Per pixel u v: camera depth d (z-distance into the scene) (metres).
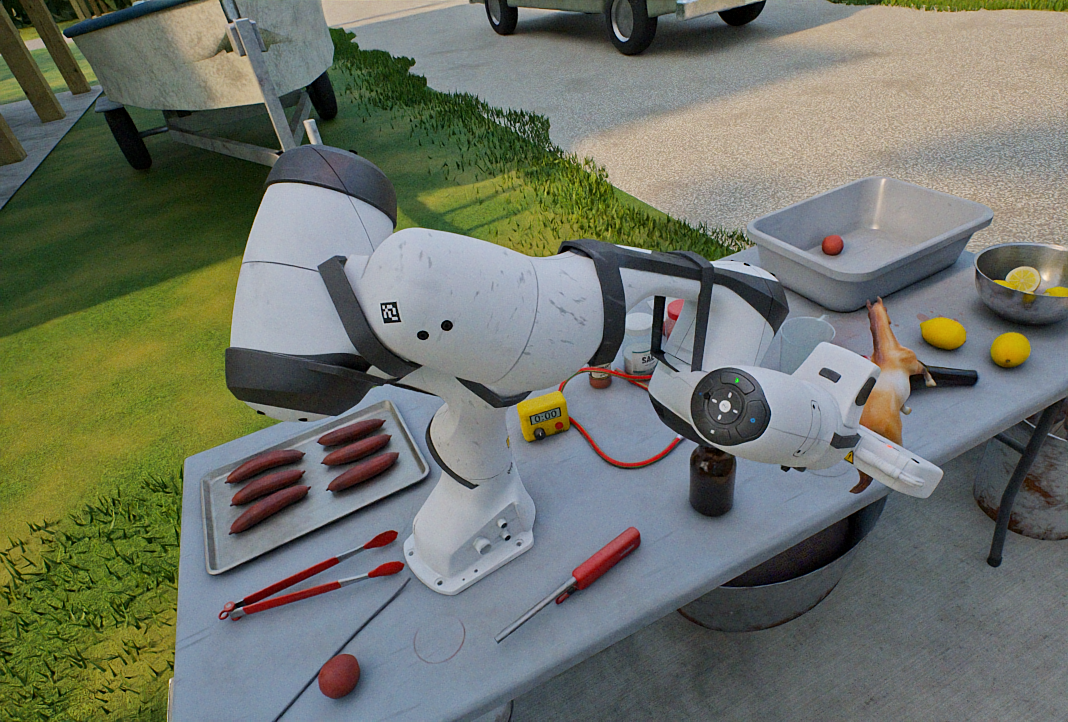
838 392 0.595
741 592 1.371
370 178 0.464
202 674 0.852
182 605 0.949
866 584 1.606
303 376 0.431
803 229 1.523
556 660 0.804
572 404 1.206
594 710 1.447
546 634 0.830
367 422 1.200
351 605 0.908
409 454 1.152
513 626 0.815
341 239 0.445
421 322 0.412
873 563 1.651
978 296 1.310
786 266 1.384
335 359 0.436
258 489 1.097
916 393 1.102
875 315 0.760
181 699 0.826
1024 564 1.592
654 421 1.136
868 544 1.699
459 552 0.893
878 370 0.592
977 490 1.751
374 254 0.432
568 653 0.809
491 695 0.779
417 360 0.446
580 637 0.820
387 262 0.413
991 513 1.704
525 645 0.822
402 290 0.405
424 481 1.092
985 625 1.482
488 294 0.426
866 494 0.950
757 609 1.442
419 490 1.076
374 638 0.860
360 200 0.458
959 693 1.372
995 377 1.107
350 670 0.784
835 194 1.527
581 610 0.851
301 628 0.888
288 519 1.061
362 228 0.457
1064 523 1.584
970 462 1.875
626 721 1.418
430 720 0.761
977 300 1.299
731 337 0.584
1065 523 1.584
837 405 0.589
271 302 0.430
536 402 1.109
